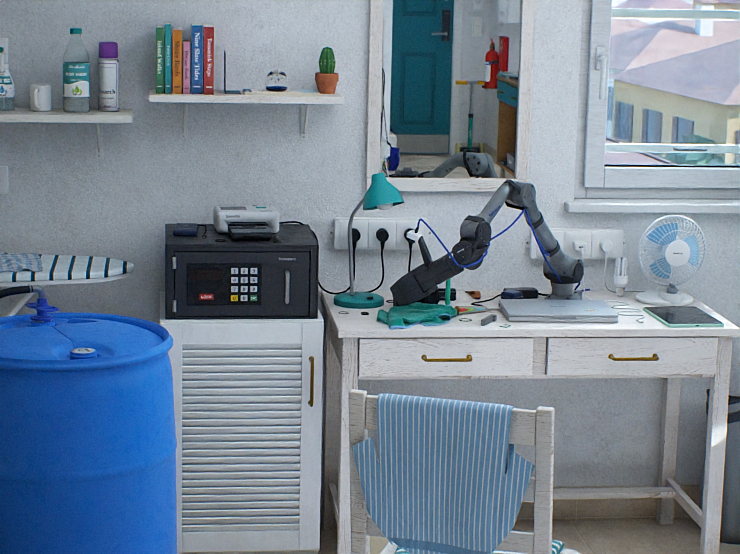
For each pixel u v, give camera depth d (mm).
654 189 5573
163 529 4064
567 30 5389
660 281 5371
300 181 5382
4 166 5262
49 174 5291
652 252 5383
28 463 3866
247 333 4986
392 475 3656
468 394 5573
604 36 5439
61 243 5334
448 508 3638
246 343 4990
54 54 5225
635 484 5696
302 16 5288
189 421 5015
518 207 5121
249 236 5015
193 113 5306
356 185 5405
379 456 3654
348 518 5046
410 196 5431
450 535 3651
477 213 5465
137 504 3971
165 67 5112
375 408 3645
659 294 5364
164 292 5364
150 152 5313
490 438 3571
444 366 4979
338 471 5502
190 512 5067
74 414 3859
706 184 5567
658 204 5477
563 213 5497
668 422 5597
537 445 3564
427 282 4987
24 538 3898
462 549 3642
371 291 5407
